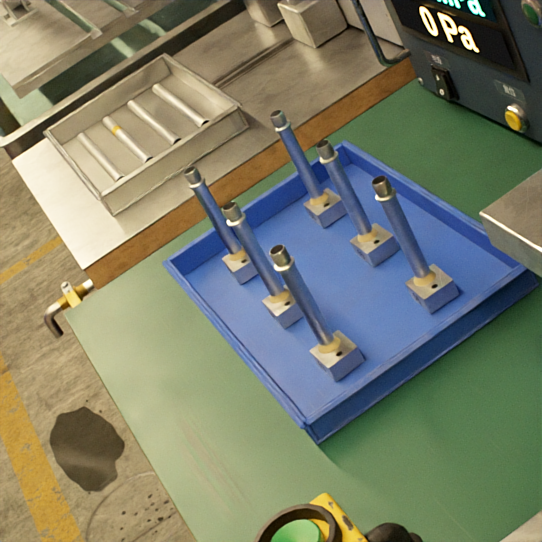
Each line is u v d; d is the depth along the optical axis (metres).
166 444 0.838
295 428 0.788
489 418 0.712
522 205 0.499
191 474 0.799
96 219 1.184
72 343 2.761
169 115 1.302
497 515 0.648
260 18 1.394
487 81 0.930
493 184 0.911
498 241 0.508
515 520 0.639
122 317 1.007
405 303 0.837
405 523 0.675
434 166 0.971
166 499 2.158
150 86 1.396
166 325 0.965
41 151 1.405
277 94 1.224
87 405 2.524
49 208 1.259
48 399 2.614
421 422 0.737
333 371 0.797
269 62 1.301
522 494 0.652
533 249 0.475
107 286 1.063
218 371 0.881
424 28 0.970
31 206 3.514
